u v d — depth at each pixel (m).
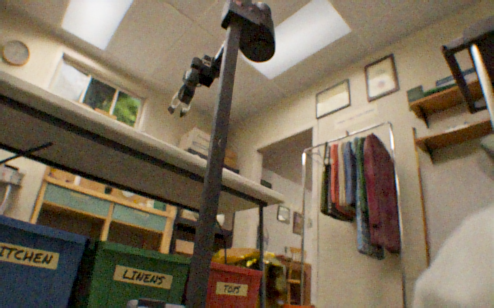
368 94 2.997
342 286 2.597
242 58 3.431
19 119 1.057
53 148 1.291
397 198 2.181
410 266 2.208
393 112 2.736
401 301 2.173
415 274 2.160
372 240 2.042
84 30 3.221
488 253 0.216
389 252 2.373
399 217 2.125
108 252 0.994
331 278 2.706
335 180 2.486
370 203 2.109
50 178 2.454
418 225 2.260
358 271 2.528
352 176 2.329
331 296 2.647
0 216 0.776
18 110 0.940
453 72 0.854
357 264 2.556
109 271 0.986
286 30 2.994
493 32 0.670
